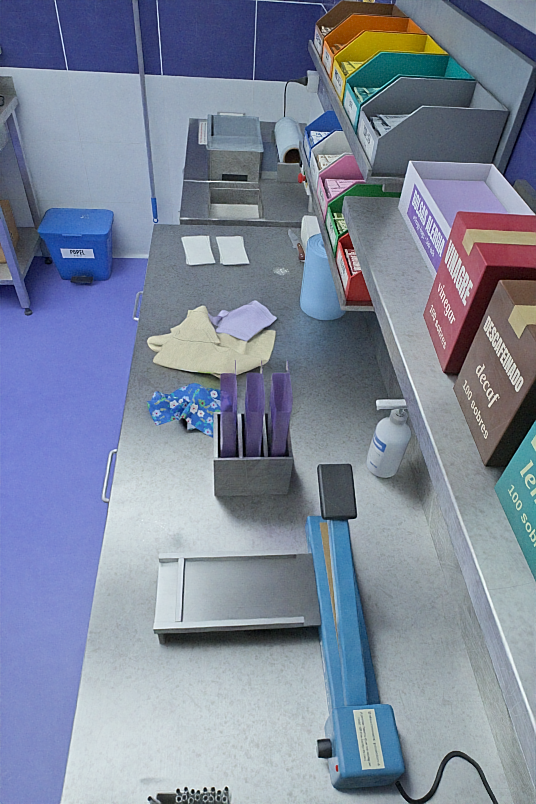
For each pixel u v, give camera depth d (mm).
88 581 1889
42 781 1487
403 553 1041
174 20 2505
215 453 1028
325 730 804
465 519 442
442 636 935
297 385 1346
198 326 1451
